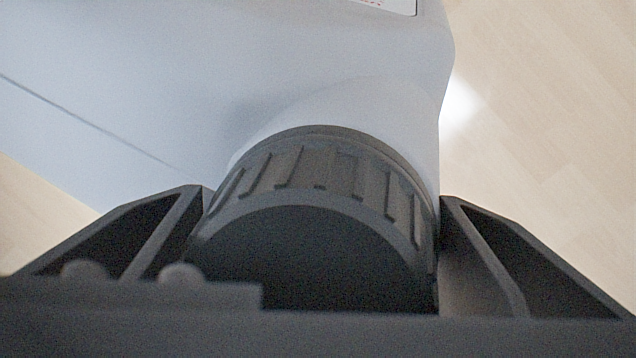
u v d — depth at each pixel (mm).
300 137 96
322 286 83
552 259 93
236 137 108
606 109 345
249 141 109
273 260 83
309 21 129
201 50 113
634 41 334
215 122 108
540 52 339
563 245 369
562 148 353
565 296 92
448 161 361
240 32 117
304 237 82
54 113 126
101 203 125
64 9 123
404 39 145
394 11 174
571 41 336
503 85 346
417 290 82
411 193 95
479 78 346
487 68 344
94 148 122
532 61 341
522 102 348
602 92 343
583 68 340
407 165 100
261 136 106
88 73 120
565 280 91
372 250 81
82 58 120
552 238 369
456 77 347
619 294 375
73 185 127
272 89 110
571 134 350
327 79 119
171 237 86
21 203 390
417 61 143
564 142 352
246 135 109
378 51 135
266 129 108
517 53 340
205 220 89
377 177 91
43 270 81
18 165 383
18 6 127
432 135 127
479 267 85
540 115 349
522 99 347
